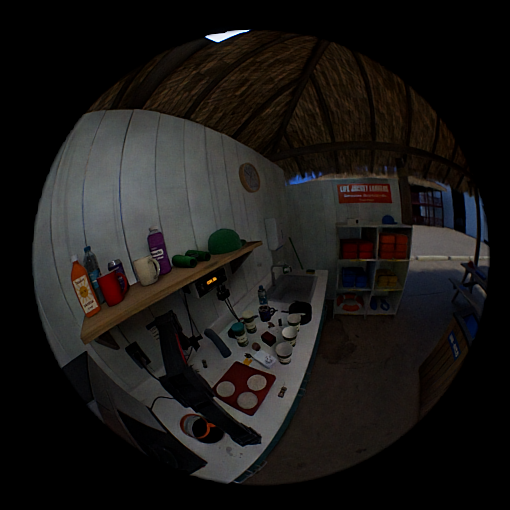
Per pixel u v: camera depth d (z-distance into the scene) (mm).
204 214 783
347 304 1942
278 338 753
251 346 719
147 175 436
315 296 1106
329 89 675
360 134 1225
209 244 694
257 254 1336
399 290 1332
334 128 1310
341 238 1965
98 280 209
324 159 2012
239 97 776
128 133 255
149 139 374
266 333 749
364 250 1428
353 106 794
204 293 549
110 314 202
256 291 1280
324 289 1178
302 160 2158
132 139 292
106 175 251
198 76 325
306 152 1678
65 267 129
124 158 301
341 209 1827
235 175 1018
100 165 204
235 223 1046
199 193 735
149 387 333
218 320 849
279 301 1135
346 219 1530
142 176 415
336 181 1715
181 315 633
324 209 1955
